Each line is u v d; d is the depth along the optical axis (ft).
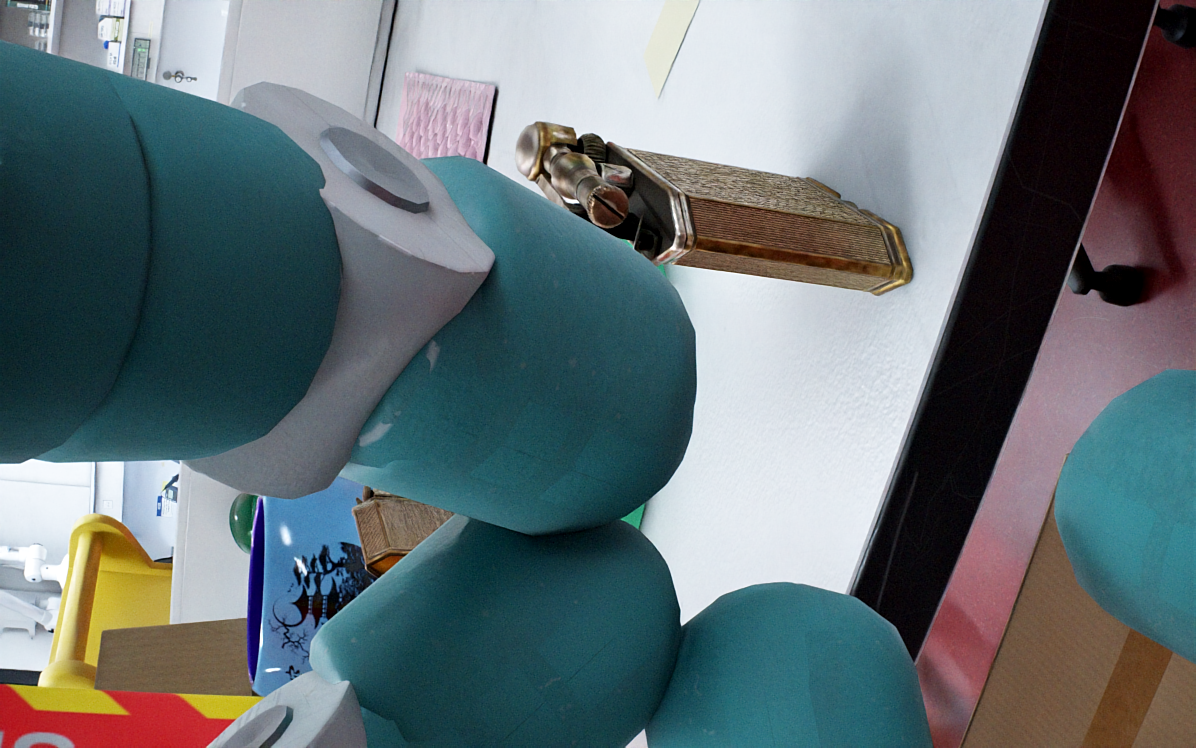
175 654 2.127
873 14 0.618
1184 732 2.597
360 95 2.362
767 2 0.742
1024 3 0.496
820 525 0.630
